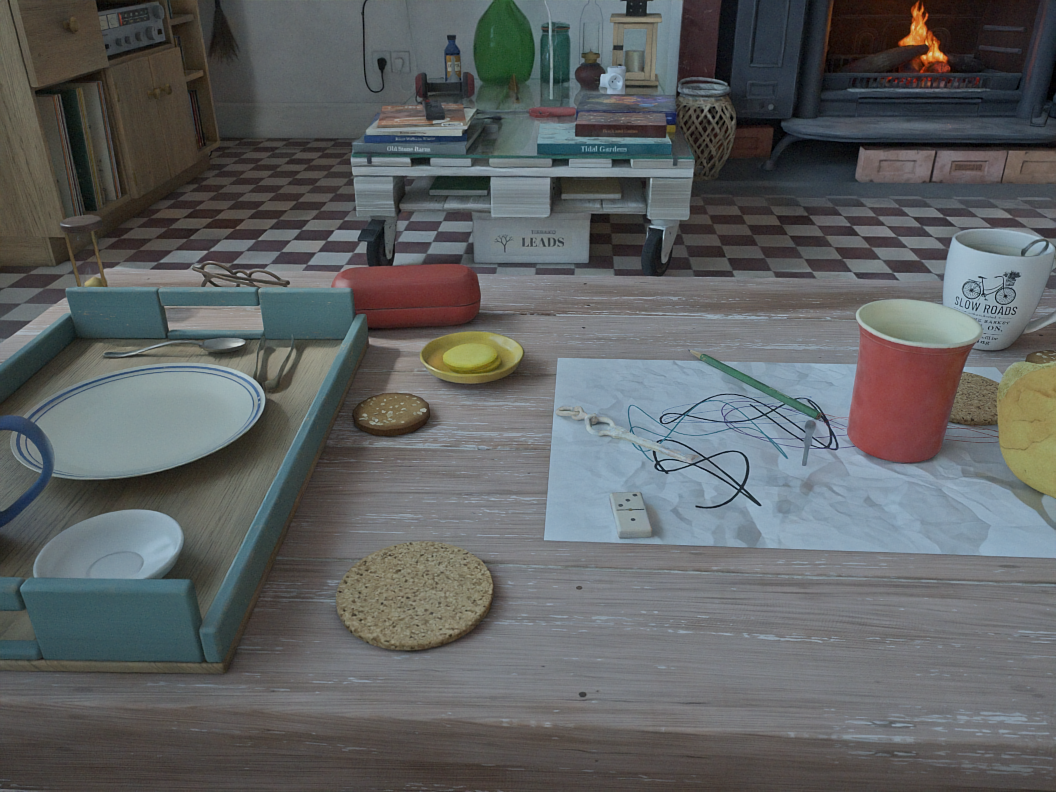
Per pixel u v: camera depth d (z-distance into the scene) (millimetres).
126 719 498
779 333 934
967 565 594
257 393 768
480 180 2294
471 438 747
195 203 2869
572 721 480
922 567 593
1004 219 2645
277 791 590
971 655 522
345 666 518
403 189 2237
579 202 2165
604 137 2121
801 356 884
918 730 473
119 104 2500
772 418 772
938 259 2336
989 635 536
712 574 589
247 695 498
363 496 673
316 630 545
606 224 2632
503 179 2095
